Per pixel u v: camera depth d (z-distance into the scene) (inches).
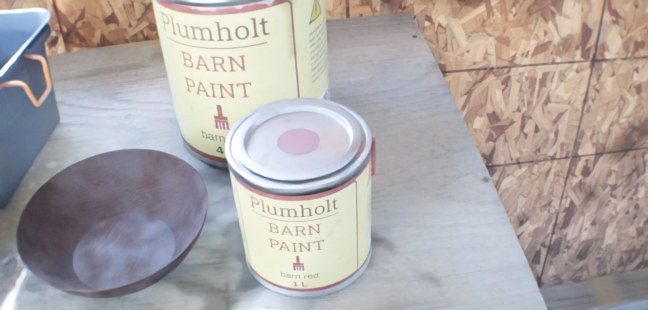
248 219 19.95
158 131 28.68
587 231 50.44
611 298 52.84
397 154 26.62
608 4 37.10
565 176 46.09
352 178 18.81
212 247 23.20
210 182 25.89
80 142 28.41
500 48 38.49
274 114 20.92
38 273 20.35
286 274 20.65
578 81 40.67
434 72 31.17
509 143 43.43
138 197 24.69
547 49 38.85
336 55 32.77
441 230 23.27
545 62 39.46
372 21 35.46
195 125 25.67
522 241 50.13
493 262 21.96
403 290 21.30
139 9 34.31
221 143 25.61
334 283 21.11
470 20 37.05
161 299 21.45
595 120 42.97
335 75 31.35
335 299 21.17
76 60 34.26
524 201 47.23
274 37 22.86
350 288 21.49
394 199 24.63
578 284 54.37
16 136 25.60
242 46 22.69
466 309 20.53
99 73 32.90
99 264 22.66
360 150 19.32
